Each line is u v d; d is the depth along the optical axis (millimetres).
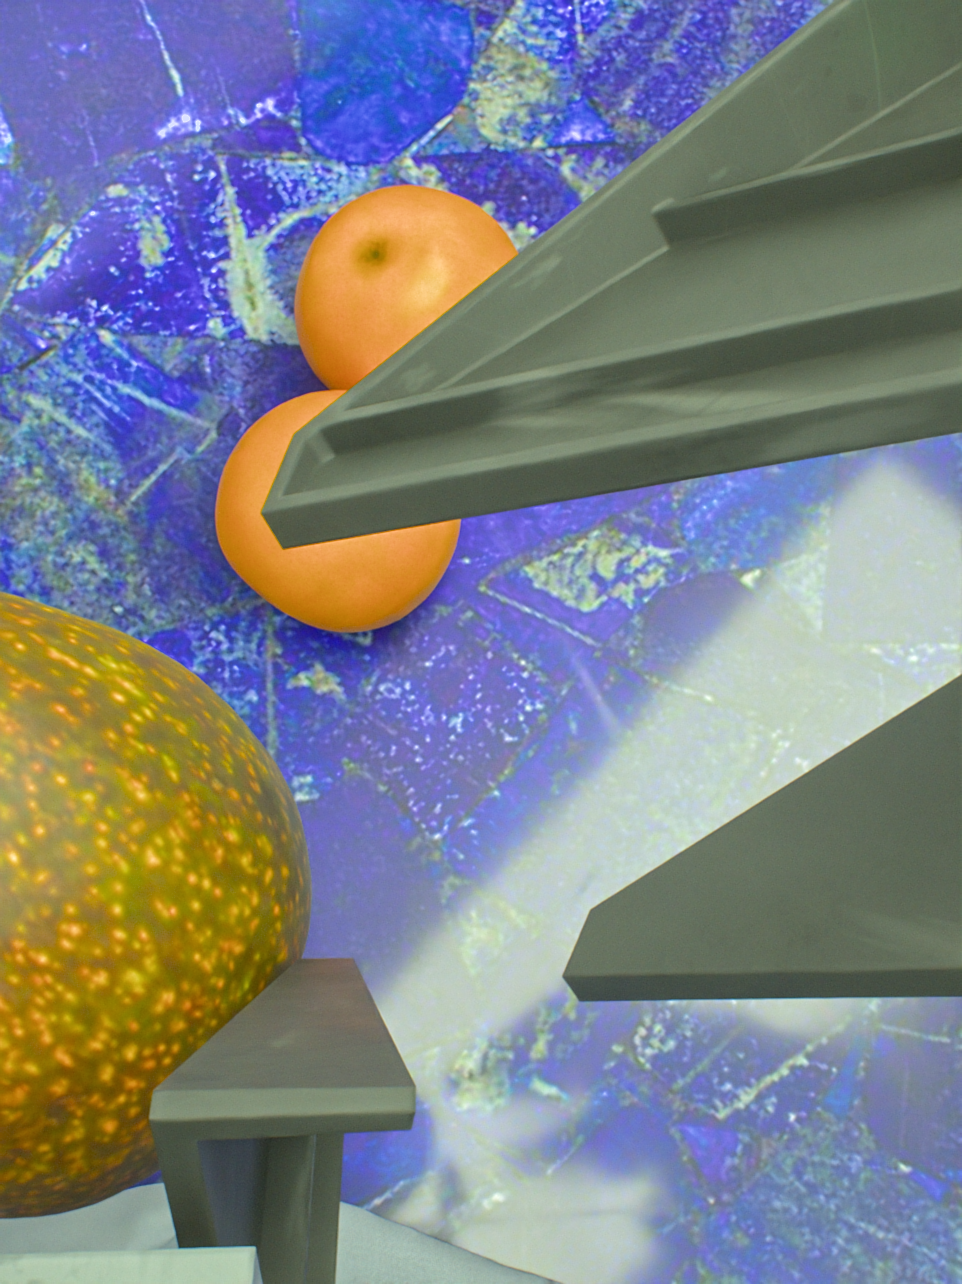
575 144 664
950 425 156
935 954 204
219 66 671
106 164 661
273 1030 177
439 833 601
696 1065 583
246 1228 169
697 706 612
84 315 646
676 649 617
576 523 628
